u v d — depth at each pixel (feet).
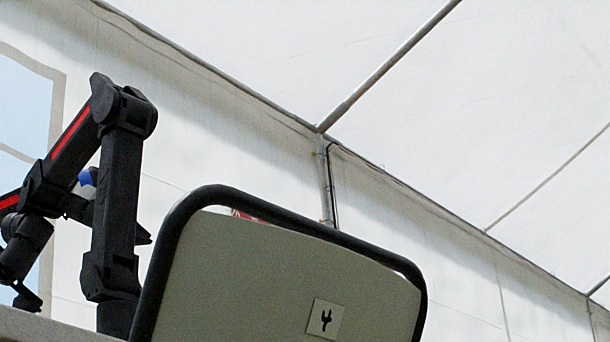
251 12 9.476
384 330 3.342
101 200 3.904
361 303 3.197
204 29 9.416
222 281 2.780
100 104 4.101
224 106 9.553
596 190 15.084
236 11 9.389
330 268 3.061
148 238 5.324
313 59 10.353
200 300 2.736
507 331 13.644
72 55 7.810
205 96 9.337
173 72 9.023
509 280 14.568
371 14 10.178
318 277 3.023
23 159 6.877
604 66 12.561
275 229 2.896
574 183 14.579
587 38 11.952
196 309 2.728
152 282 2.637
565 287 16.987
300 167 10.367
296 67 10.345
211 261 2.760
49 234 4.540
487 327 13.059
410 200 12.472
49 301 6.543
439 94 11.639
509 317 13.941
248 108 9.932
